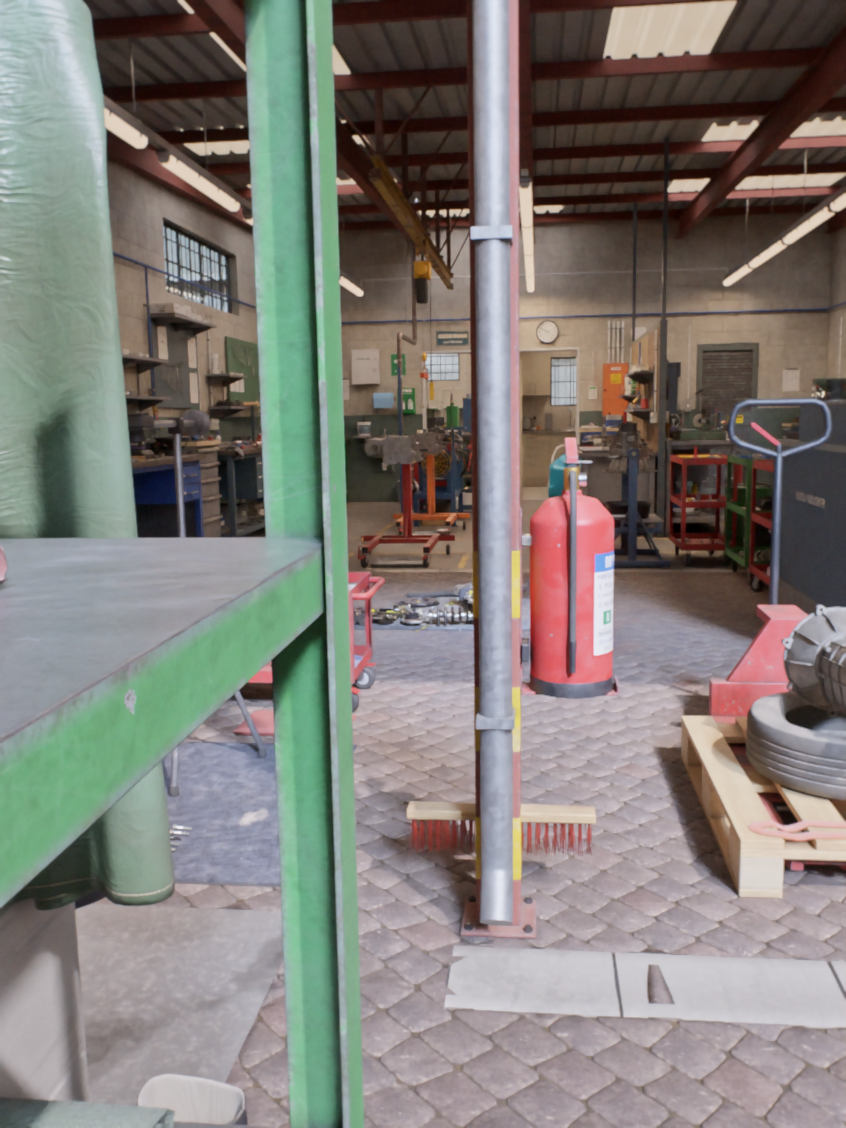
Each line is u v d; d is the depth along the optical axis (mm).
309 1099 503
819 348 13016
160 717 246
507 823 2150
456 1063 1805
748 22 6025
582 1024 1910
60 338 941
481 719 2108
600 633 2121
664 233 8953
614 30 6220
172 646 254
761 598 6232
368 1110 1683
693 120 8336
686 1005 1965
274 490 458
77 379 940
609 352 13258
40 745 186
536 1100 1700
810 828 2436
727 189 9574
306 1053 499
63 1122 425
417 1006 1977
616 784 3154
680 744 3514
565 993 2016
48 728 189
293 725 474
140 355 7815
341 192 10732
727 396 13239
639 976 2074
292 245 441
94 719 209
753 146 8490
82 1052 1216
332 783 439
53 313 942
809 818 2496
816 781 2607
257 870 2575
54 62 913
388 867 2592
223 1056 1832
